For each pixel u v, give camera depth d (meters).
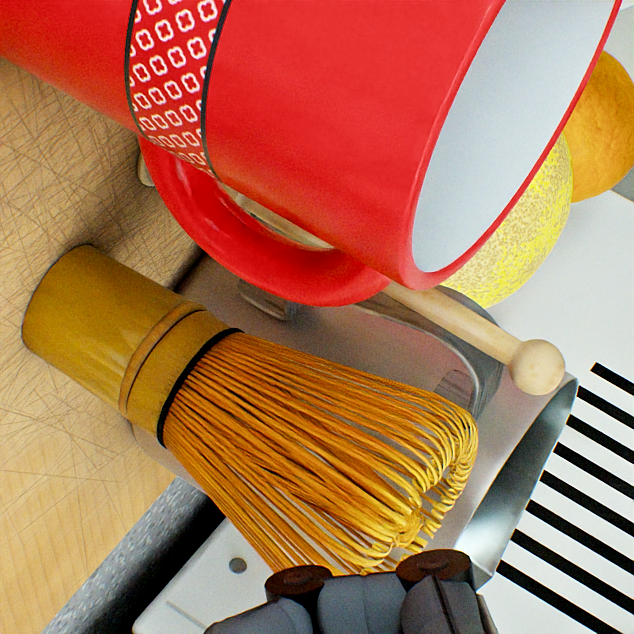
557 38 0.294
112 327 0.350
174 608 0.583
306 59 0.233
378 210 0.240
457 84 0.225
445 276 0.276
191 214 0.315
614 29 0.739
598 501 0.636
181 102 0.251
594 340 0.689
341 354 0.409
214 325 0.353
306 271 0.307
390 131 0.231
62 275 0.357
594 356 0.684
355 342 0.411
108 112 0.272
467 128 0.299
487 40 0.300
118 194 0.369
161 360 0.346
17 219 0.333
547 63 0.296
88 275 0.357
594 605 0.604
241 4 0.236
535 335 0.687
